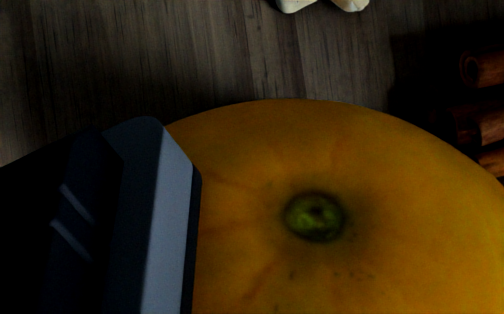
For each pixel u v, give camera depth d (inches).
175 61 14.10
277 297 4.43
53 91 13.83
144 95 14.03
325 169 4.82
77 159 4.27
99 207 4.26
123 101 13.98
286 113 5.13
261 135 4.97
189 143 5.02
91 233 4.14
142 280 3.96
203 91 14.16
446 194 4.81
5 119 13.73
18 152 13.75
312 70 14.42
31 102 13.78
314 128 4.98
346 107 5.25
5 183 4.40
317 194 4.76
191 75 14.14
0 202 4.42
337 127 5.00
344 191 4.76
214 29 14.19
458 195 4.83
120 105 13.98
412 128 5.18
